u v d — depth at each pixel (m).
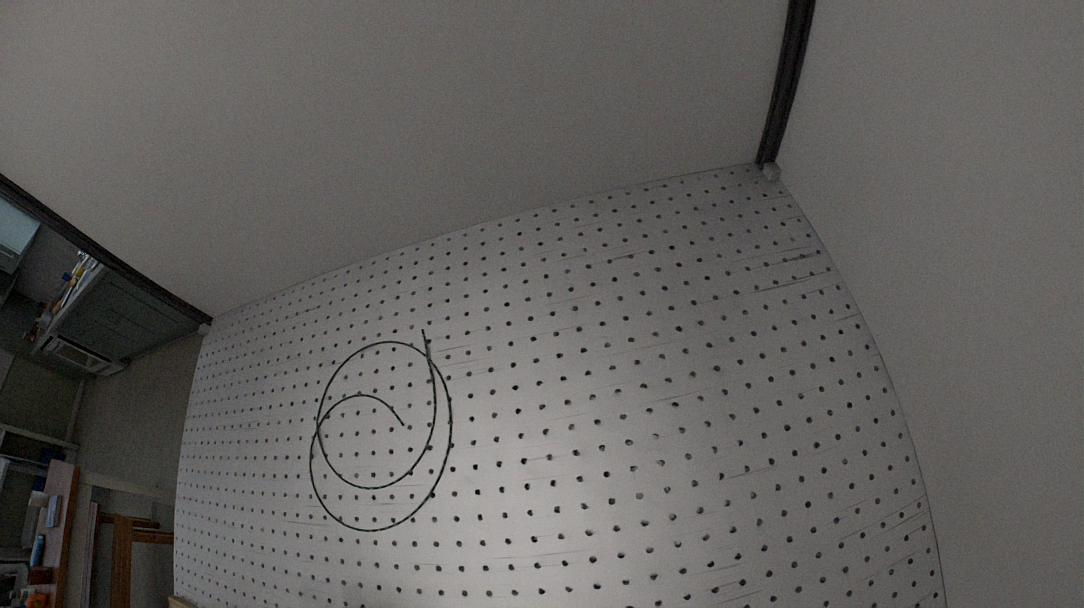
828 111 0.269
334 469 0.356
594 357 0.355
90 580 0.695
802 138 0.328
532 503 0.301
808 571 0.212
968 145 0.127
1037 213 0.089
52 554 0.495
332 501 0.338
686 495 0.275
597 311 0.378
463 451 0.338
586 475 0.303
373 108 0.305
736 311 0.341
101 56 0.141
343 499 0.337
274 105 0.270
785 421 0.280
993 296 0.133
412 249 0.487
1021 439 0.107
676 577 0.243
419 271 0.464
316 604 0.280
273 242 0.432
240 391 0.448
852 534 0.213
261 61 0.227
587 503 0.291
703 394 0.312
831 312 0.317
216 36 0.188
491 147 0.374
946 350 0.185
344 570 0.297
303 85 0.263
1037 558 0.075
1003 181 0.108
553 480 0.314
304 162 0.338
